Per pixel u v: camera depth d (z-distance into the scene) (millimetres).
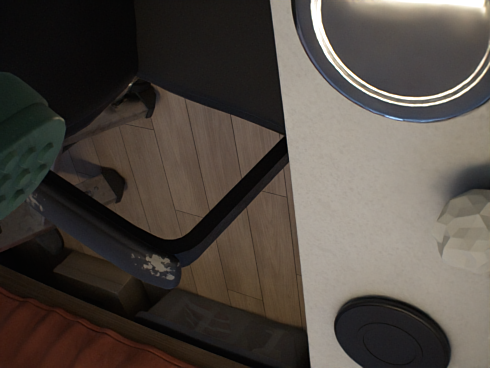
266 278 1816
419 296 453
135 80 1486
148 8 747
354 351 519
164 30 752
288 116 413
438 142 366
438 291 440
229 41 716
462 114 229
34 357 1823
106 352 1784
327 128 403
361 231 443
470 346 457
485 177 363
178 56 764
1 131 71
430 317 460
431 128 363
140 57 793
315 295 513
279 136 1459
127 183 1874
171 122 1614
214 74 754
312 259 487
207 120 1544
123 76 772
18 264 2637
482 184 367
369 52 232
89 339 1829
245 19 689
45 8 610
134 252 670
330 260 477
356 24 227
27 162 76
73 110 717
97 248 703
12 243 1625
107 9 702
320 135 409
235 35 707
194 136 1602
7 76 78
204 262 1924
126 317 2157
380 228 432
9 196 80
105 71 739
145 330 1870
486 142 349
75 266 2235
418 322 457
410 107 236
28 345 1843
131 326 1889
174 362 1727
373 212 426
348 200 431
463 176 371
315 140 414
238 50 718
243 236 1750
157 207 1871
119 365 1737
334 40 235
